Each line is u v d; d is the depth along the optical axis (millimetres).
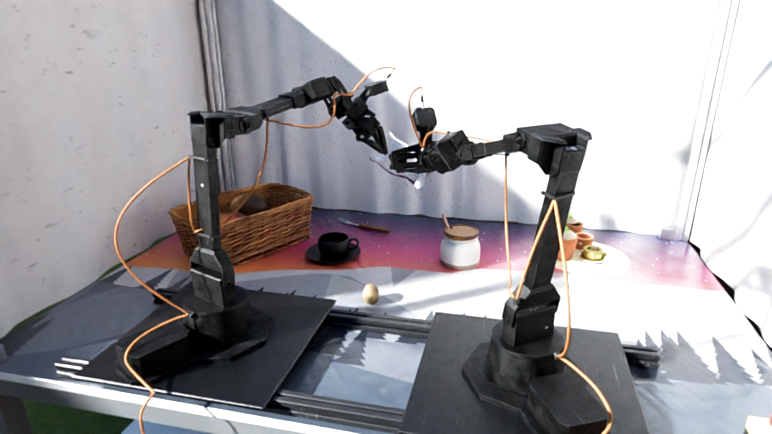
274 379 952
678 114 1559
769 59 1224
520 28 1591
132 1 1461
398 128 1776
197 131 959
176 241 1654
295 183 1934
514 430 831
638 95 1577
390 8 1657
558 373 878
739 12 1400
